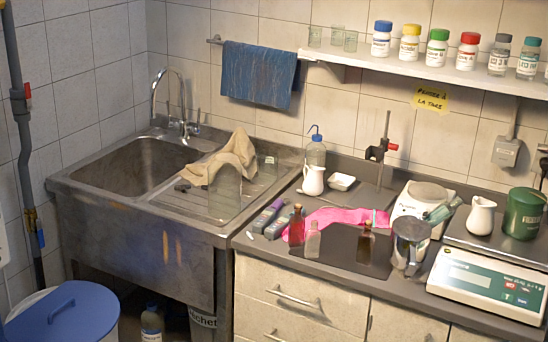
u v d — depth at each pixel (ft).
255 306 6.039
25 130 6.013
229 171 6.924
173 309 8.385
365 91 6.682
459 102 6.246
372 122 6.783
